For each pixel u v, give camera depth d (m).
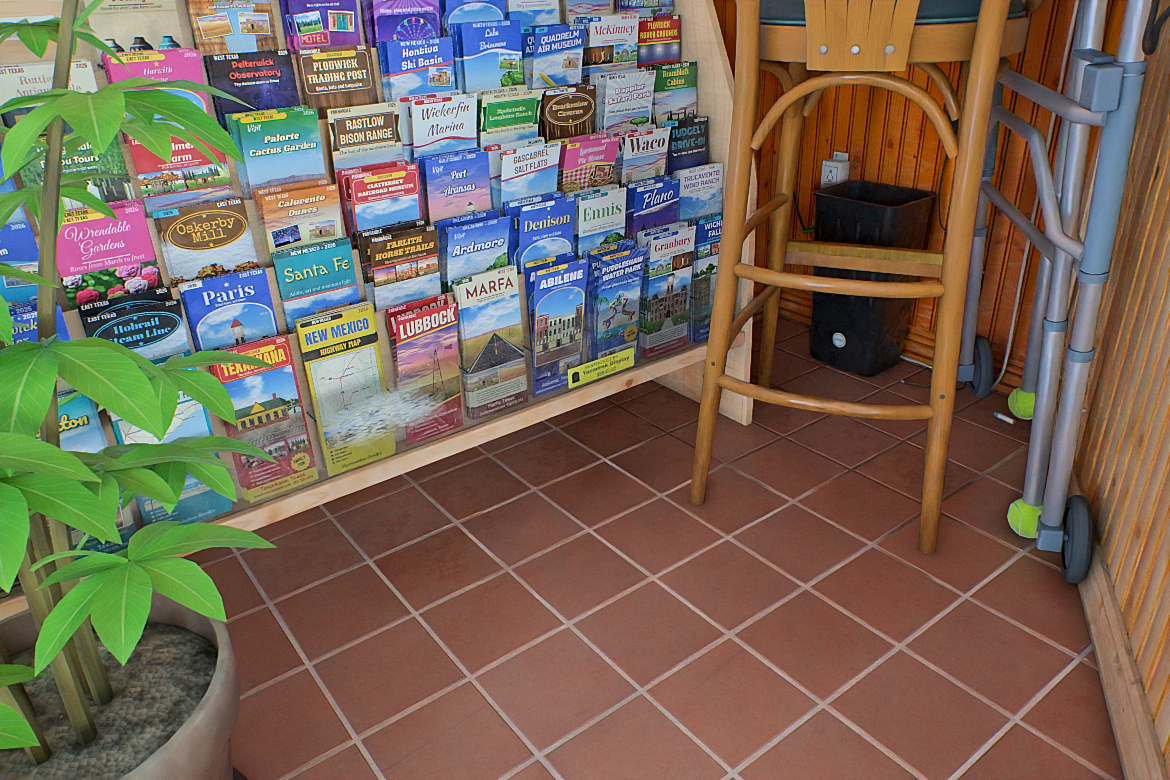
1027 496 1.292
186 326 1.057
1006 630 1.141
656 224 1.439
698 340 1.556
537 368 1.353
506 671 1.105
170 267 1.051
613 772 0.959
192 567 0.561
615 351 1.441
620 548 1.333
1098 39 1.024
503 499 1.470
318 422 1.143
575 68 1.365
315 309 1.140
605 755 0.981
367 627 1.189
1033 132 1.133
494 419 1.311
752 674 1.085
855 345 1.840
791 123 1.469
